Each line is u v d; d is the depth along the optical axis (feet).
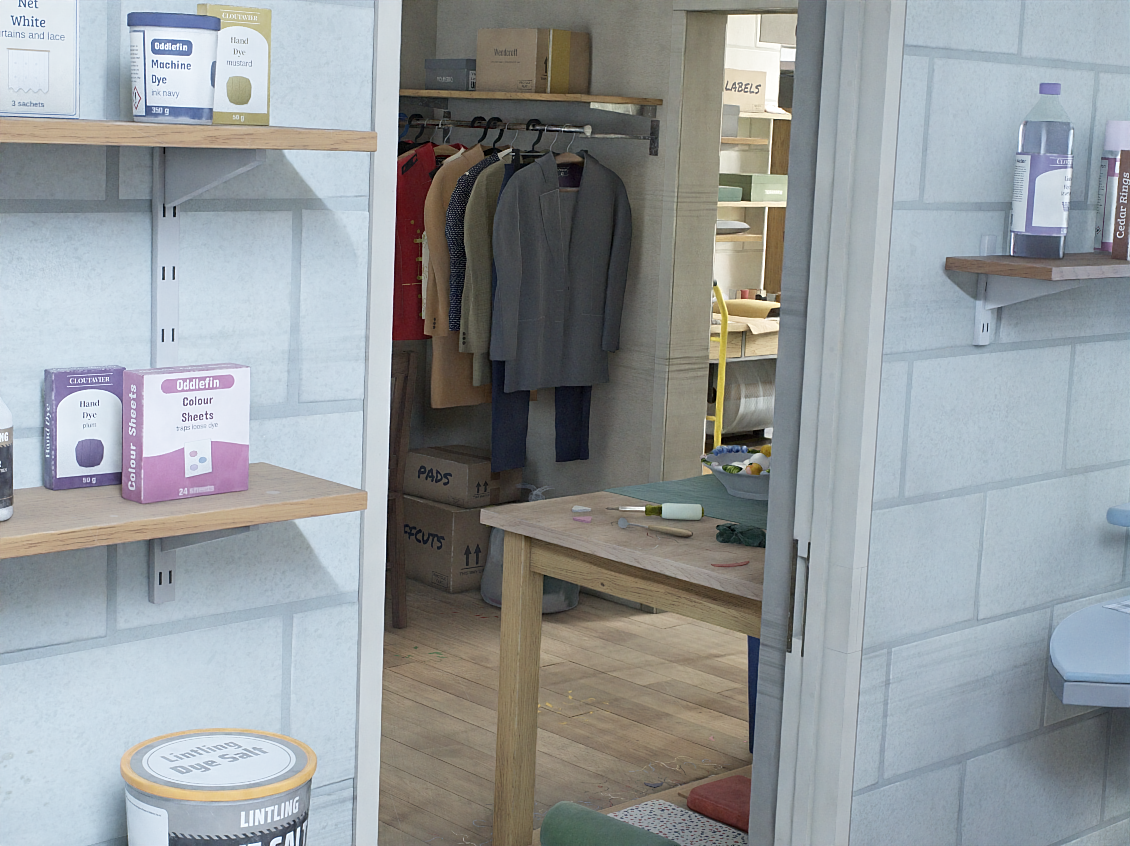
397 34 6.948
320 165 6.803
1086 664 9.171
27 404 6.147
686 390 21.409
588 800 15.581
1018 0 9.576
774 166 28.174
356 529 7.149
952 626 9.969
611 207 20.877
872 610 9.455
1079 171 10.183
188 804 5.956
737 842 12.620
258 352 6.734
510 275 20.059
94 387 6.128
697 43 20.743
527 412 20.917
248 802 5.989
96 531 5.625
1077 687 9.032
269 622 6.934
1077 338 10.407
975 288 9.675
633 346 21.545
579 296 20.777
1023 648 10.465
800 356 9.576
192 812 5.960
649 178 21.167
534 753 12.745
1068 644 9.520
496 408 20.584
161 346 6.400
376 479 7.173
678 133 20.749
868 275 9.092
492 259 20.646
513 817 12.694
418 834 14.694
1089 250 10.360
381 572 7.254
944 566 9.833
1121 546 11.035
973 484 9.911
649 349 21.363
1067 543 10.621
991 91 9.528
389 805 15.282
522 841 12.785
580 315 20.812
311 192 6.793
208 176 6.123
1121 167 9.669
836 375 9.233
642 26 21.074
